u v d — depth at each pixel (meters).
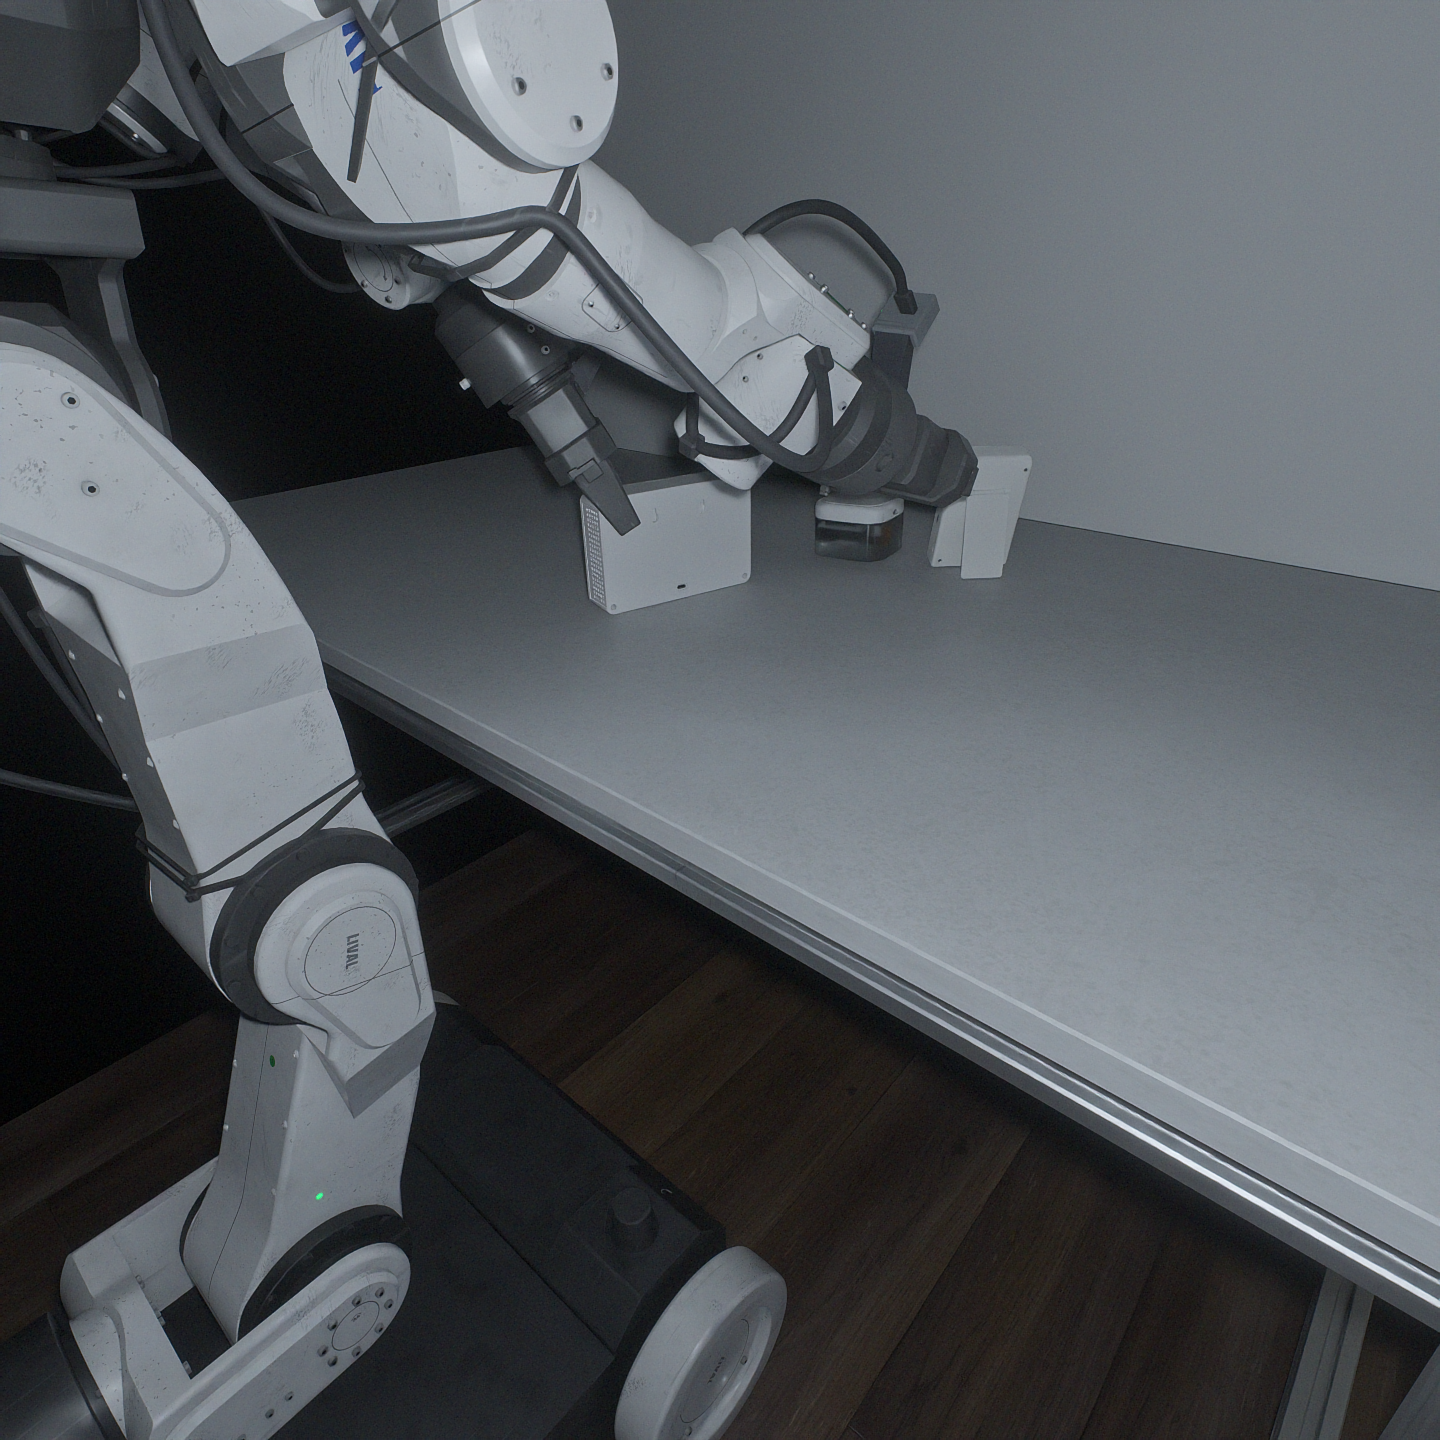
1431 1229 0.292
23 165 0.402
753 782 0.536
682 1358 0.769
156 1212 0.746
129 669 0.468
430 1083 1.002
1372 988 0.380
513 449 1.469
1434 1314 0.312
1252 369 0.841
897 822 0.496
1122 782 0.529
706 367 0.469
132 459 0.433
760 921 0.494
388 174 0.338
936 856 0.468
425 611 0.804
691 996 1.398
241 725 0.547
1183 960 0.397
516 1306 0.828
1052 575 0.863
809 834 0.488
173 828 0.554
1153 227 0.853
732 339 0.462
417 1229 0.896
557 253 0.370
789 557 0.928
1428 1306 0.313
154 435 0.445
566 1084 1.254
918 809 0.507
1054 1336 0.954
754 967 1.452
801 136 1.059
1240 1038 0.358
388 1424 0.746
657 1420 0.756
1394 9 0.695
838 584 0.850
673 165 1.195
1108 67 0.832
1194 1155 0.362
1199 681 0.649
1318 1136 0.318
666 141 1.188
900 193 1.004
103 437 0.421
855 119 1.008
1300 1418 0.697
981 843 0.478
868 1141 1.166
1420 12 0.686
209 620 0.490
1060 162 0.886
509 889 1.642
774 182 1.104
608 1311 0.802
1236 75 0.772
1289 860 0.460
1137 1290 0.994
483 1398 0.762
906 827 0.492
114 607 0.453
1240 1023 0.365
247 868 0.577
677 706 0.628
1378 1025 0.362
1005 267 0.957
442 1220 0.904
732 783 0.536
